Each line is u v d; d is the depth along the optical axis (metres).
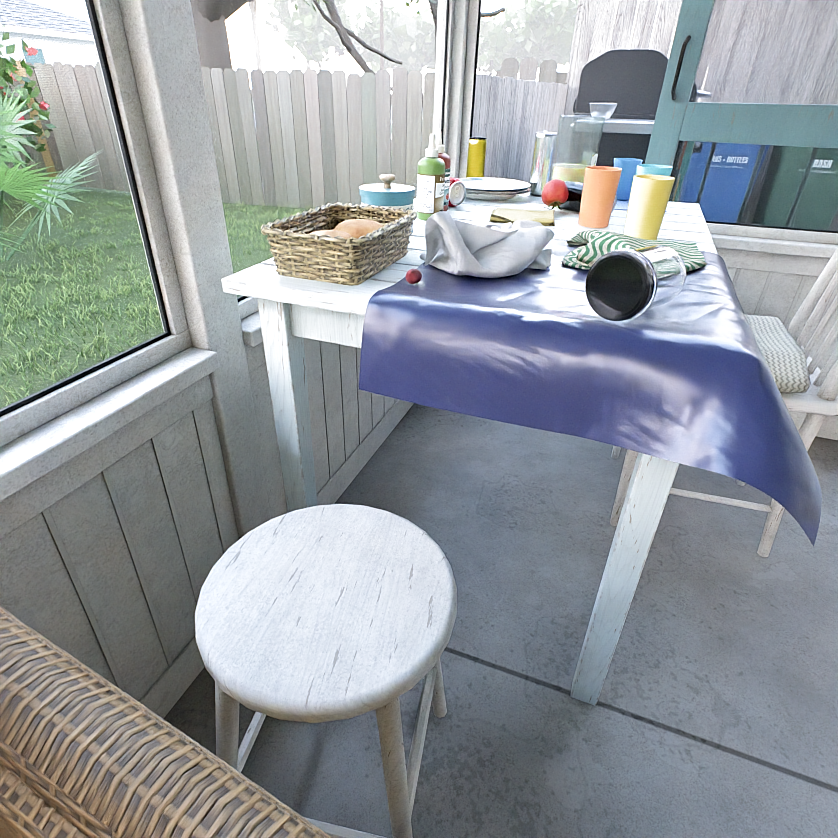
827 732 0.993
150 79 0.687
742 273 1.709
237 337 0.937
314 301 0.766
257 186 5.584
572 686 1.033
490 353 0.682
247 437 1.027
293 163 5.322
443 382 0.717
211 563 1.029
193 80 0.738
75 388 0.703
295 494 1.039
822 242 1.614
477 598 1.230
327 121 5.006
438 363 0.710
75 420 0.683
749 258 1.678
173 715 0.989
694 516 1.489
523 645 1.129
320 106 4.964
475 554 1.347
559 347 0.654
